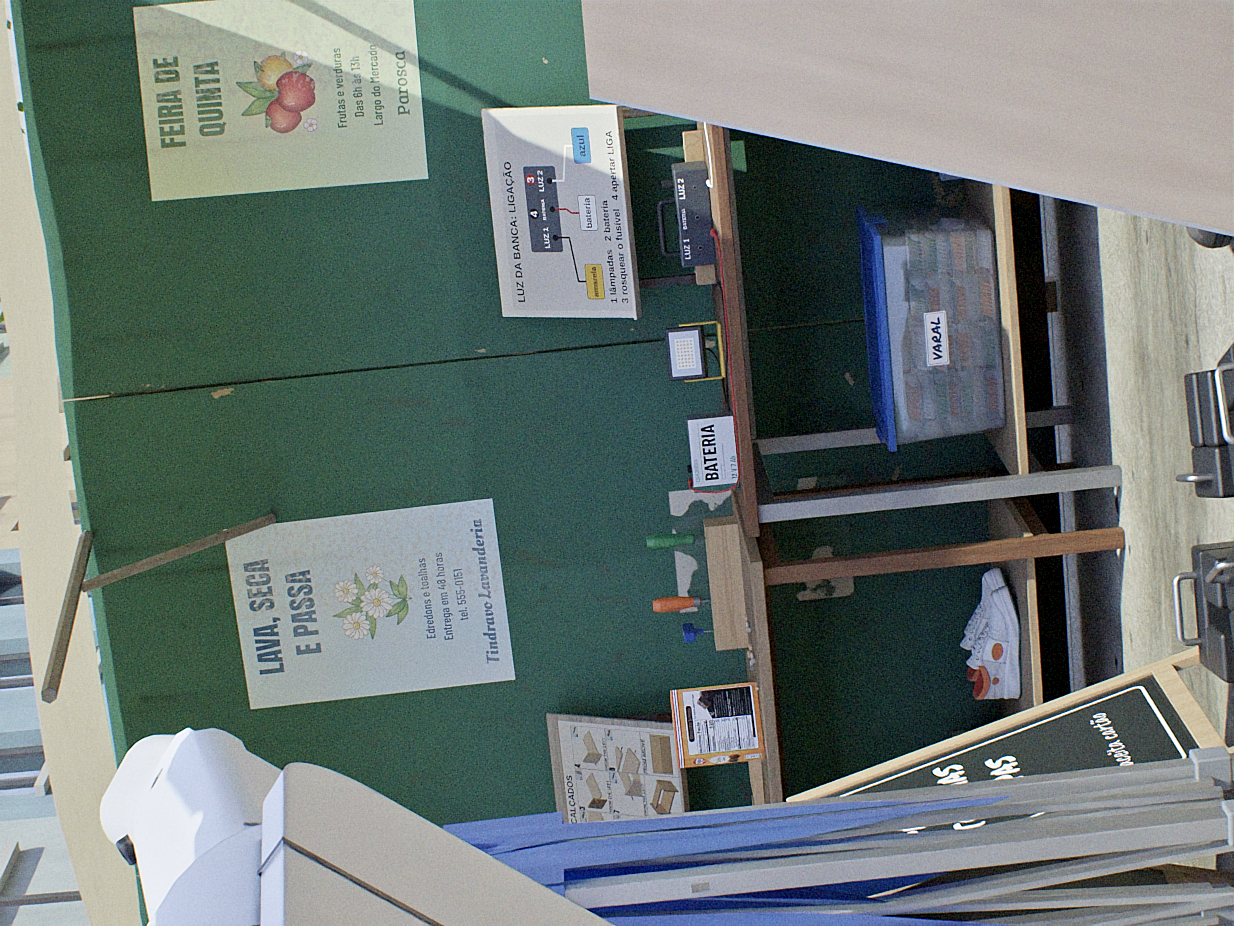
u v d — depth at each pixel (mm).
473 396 6445
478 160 6324
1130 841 3703
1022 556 5900
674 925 3698
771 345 6437
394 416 6451
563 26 6261
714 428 5943
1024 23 2236
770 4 2316
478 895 183
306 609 6547
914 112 2465
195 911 181
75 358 6400
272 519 6478
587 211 6186
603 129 6118
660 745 6442
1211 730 4572
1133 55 2245
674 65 2488
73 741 5838
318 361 6417
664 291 6402
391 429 6457
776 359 6444
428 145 6313
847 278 6406
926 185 6363
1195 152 2402
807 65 2420
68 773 5679
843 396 6468
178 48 6248
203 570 6520
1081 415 6298
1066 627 6607
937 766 4874
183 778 231
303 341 6406
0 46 6009
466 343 6417
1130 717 4761
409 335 6409
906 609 6586
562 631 6576
